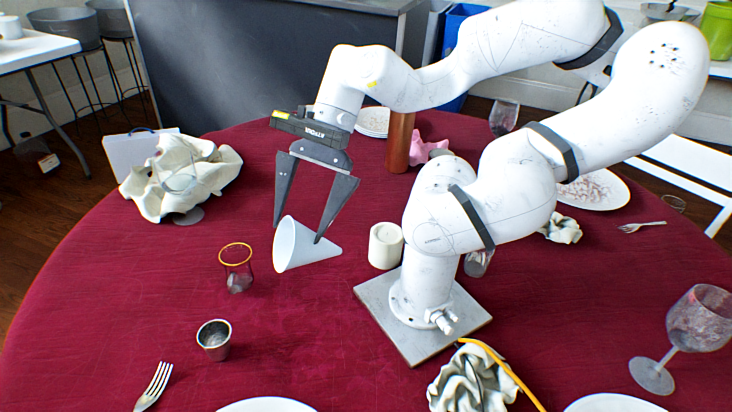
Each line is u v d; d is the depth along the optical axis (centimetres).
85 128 278.4
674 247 96.0
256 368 65.8
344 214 99.1
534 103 351.6
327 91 64.4
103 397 60.7
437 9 333.7
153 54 216.8
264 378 64.5
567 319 77.2
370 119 138.1
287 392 62.9
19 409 58.1
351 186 65.8
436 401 62.5
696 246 96.3
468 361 65.2
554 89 339.2
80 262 81.5
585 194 110.8
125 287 77.4
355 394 63.2
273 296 77.7
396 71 58.6
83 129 277.1
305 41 178.5
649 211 107.1
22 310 71.5
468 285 82.8
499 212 46.6
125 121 289.8
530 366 68.8
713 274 89.1
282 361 67.0
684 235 99.4
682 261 92.2
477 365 65.0
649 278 87.3
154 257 84.1
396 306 74.7
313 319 74.0
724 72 226.1
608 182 115.2
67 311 72.3
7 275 172.5
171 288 77.9
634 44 42.5
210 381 63.6
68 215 205.5
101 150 256.8
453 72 61.2
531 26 47.7
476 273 85.6
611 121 44.6
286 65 189.0
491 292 81.6
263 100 205.7
